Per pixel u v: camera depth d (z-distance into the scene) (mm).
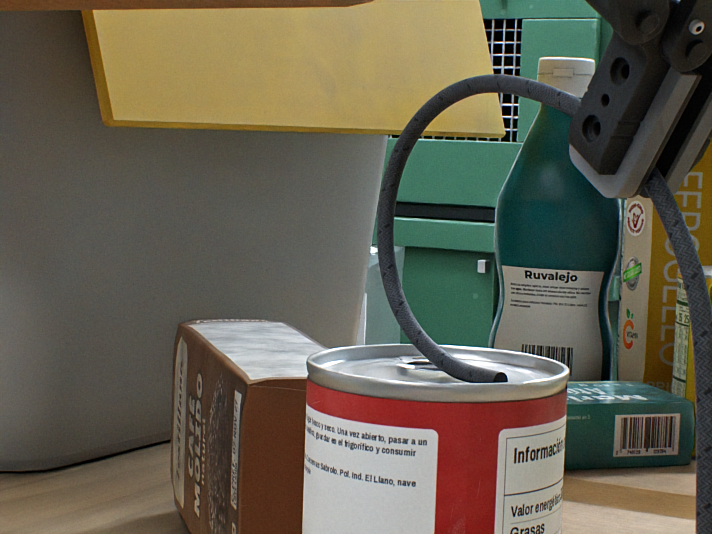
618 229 948
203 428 611
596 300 947
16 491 727
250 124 752
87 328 771
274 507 541
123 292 791
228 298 873
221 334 641
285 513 542
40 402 755
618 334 943
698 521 358
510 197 951
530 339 950
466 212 3808
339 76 833
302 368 560
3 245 734
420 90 911
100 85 663
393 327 3549
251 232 882
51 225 739
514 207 949
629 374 906
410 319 453
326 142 936
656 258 889
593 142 364
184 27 720
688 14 336
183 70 713
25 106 721
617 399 809
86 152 749
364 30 867
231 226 864
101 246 770
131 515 690
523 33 3664
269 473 539
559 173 942
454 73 954
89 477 761
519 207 947
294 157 908
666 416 807
